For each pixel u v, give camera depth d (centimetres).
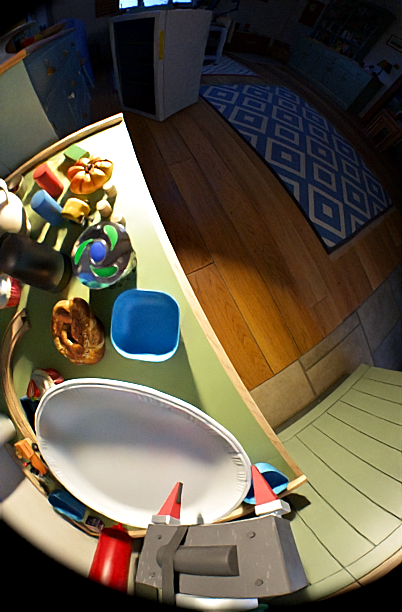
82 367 23.0
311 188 115.0
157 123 101.7
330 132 145.1
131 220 30.0
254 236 97.5
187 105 108.7
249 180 105.0
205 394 27.0
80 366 23.0
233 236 94.9
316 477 35.1
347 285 105.5
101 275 21.5
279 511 7.0
